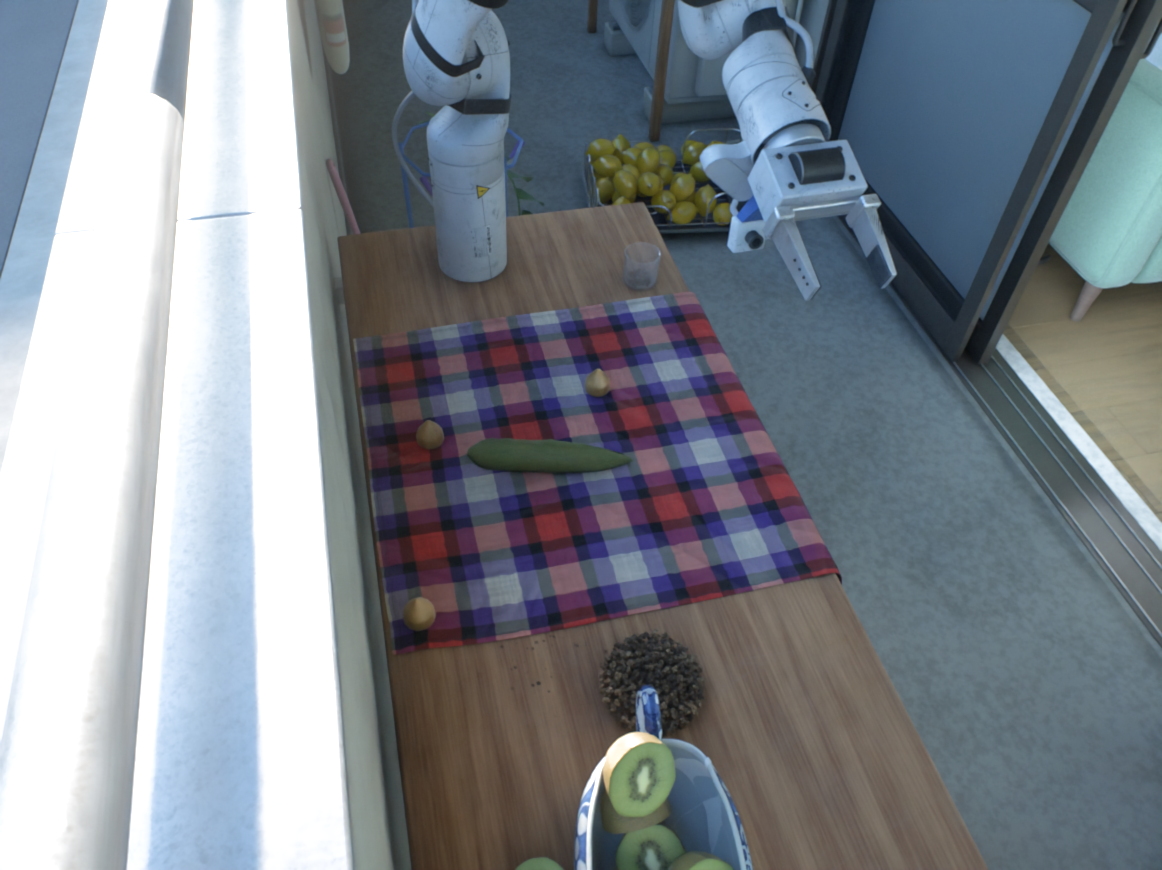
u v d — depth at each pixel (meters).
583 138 2.928
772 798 0.756
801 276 0.780
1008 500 1.967
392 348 1.110
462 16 0.903
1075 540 1.900
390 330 1.133
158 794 0.397
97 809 0.303
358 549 0.902
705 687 0.822
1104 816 1.514
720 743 0.787
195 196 0.703
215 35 0.889
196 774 0.403
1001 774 1.556
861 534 1.892
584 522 0.941
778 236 0.797
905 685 1.663
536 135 2.931
